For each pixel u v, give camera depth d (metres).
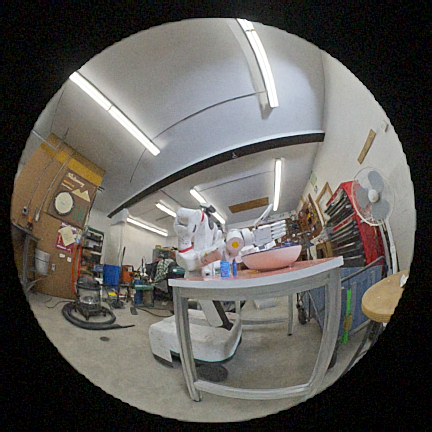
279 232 0.509
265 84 0.772
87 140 1.048
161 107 1.084
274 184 2.885
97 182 1.678
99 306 0.794
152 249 5.552
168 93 0.909
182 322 0.314
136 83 0.621
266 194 3.324
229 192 3.189
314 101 0.772
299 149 1.768
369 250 0.547
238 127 1.513
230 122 1.433
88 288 0.738
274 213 4.602
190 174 2.297
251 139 1.716
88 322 0.460
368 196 0.379
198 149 1.899
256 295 0.268
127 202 2.918
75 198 1.195
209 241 0.875
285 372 0.213
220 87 0.907
